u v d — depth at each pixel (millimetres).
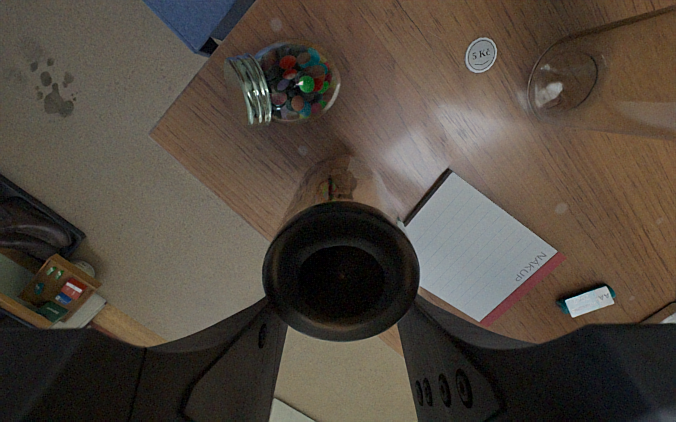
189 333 1358
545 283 295
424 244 266
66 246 1129
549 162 246
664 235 274
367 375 1480
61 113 973
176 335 1362
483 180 251
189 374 57
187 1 323
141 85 942
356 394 1536
